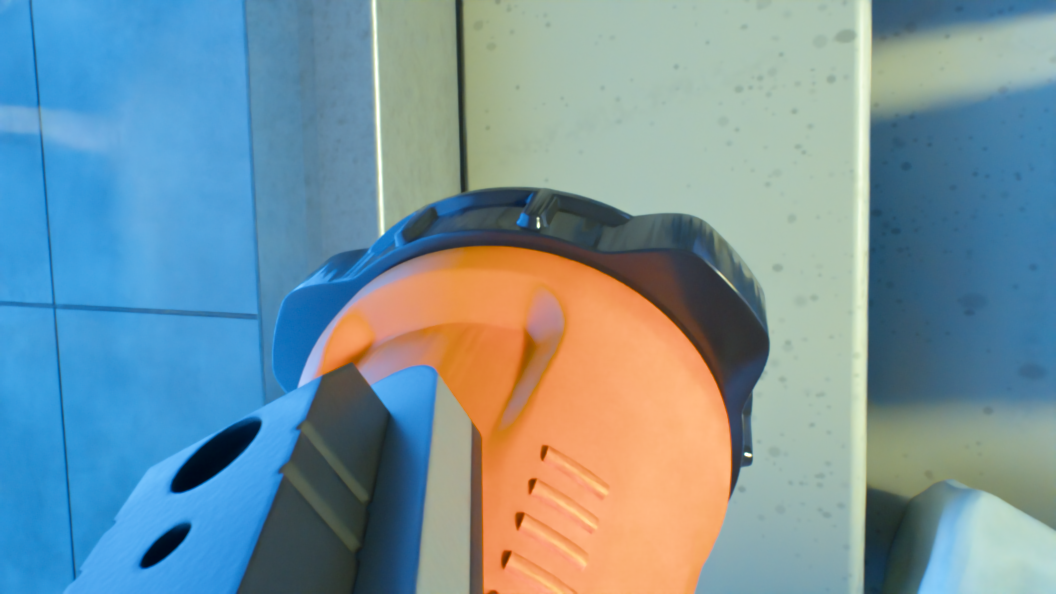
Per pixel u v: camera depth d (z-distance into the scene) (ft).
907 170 0.796
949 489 0.720
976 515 0.661
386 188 0.689
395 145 0.701
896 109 0.796
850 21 0.626
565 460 0.232
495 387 0.260
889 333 0.817
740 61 0.668
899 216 0.803
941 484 0.737
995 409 0.778
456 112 0.799
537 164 0.764
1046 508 0.765
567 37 0.739
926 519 0.747
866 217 0.643
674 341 0.303
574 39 0.736
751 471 0.693
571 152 0.747
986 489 0.788
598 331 0.281
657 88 0.703
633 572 0.231
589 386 0.263
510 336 0.290
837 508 0.662
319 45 0.698
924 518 0.752
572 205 0.341
